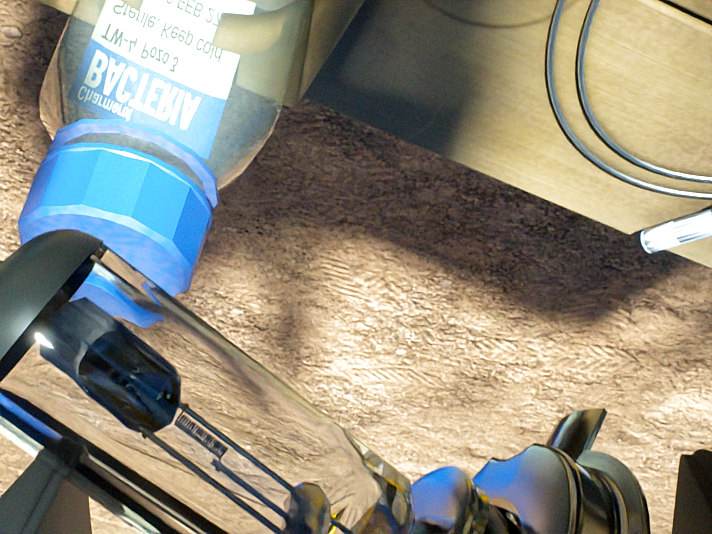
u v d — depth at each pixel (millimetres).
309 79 371
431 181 1488
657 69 401
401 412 2131
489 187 1476
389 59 422
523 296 1693
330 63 430
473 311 1758
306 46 357
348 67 430
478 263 1638
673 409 1915
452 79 425
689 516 94
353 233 1629
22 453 2725
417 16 400
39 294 85
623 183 460
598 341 1765
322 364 2017
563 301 1683
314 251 1691
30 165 1632
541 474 98
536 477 98
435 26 403
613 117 427
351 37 416
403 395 2065
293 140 1466
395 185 1509
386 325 1849
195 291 1870
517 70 414
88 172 268
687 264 1544
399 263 1677
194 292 1873
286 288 1805
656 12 379
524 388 1951
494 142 452
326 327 1894
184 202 276
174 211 273
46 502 90
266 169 1533
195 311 1931
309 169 1514
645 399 1903
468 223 1555
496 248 1595
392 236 1618
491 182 1466
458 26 401
